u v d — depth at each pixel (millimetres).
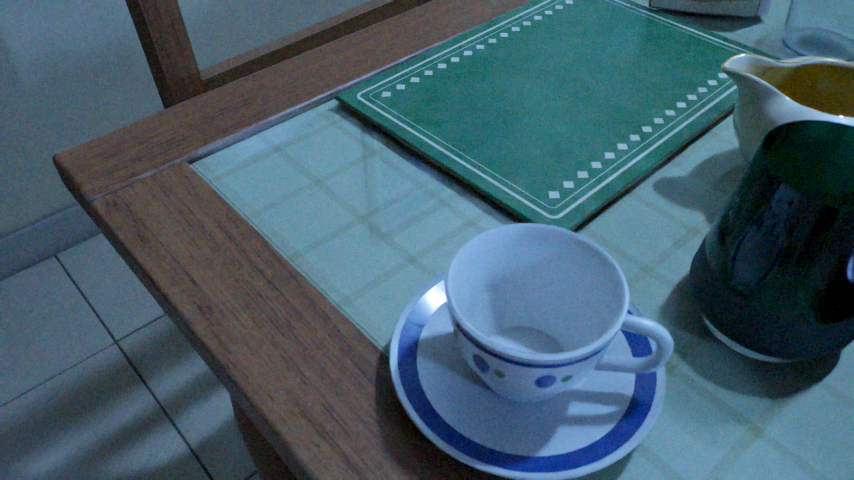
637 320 305
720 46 585
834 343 345
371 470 320
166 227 437
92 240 1509
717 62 566
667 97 530
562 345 356
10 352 1297
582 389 345
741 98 435
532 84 544
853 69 441
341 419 339
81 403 1217
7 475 1121
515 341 359
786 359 356
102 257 1472
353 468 320
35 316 1358
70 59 1296
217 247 424
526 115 514
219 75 703
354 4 1673
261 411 343
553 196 449
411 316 366
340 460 323
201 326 380
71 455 1146
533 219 433
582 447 314
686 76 551
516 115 514
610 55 576
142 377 1255
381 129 509
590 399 339
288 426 336
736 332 356
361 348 369
